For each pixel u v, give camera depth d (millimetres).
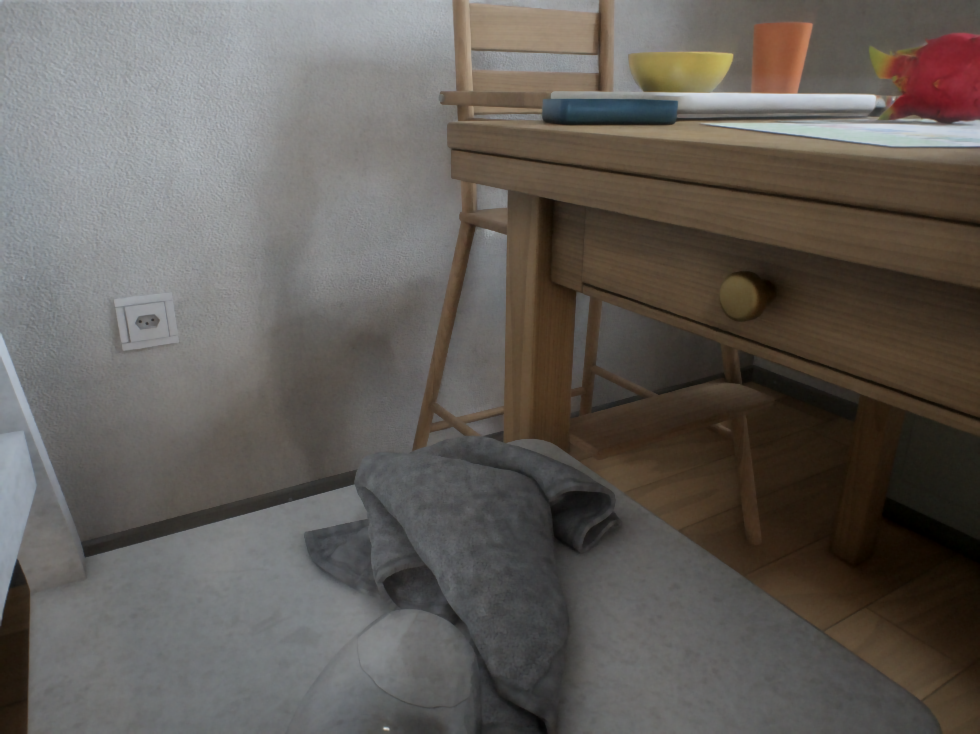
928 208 353
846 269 455
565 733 396
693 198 482
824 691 425
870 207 379
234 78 1165
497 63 1397
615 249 635
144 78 1099
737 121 799
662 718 406
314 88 1234
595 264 661
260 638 462
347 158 1301
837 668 442
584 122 673
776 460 1661
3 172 1043
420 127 1355
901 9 1588
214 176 1194
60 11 1021
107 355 1192
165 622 475
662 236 584
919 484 1331
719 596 505
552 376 775
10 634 1112
